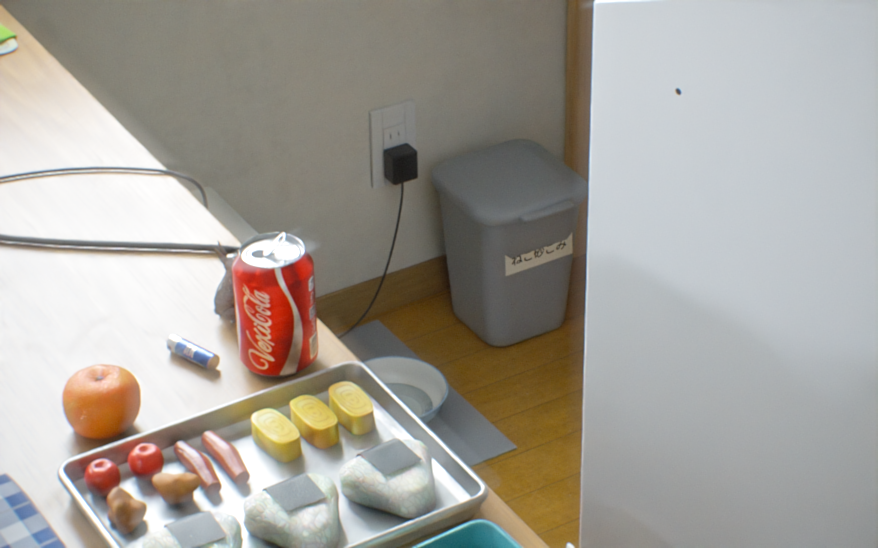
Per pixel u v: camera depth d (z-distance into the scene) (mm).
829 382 1837
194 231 1981
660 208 1901
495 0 2974
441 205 3014
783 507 1941
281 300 1735
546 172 2979
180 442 1685
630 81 1864
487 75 3029
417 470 1625
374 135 2961
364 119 2950
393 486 1612
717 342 1917
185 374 1791
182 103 2780
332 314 3073
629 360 2013
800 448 1895
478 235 2940
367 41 2891
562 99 3125
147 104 2753
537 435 2872
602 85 1891
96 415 1692
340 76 2894
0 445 1713
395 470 1621
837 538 1907
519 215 2903
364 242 3052
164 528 1574
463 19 2960
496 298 2986
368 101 2939
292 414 1713
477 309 3029
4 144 2123
